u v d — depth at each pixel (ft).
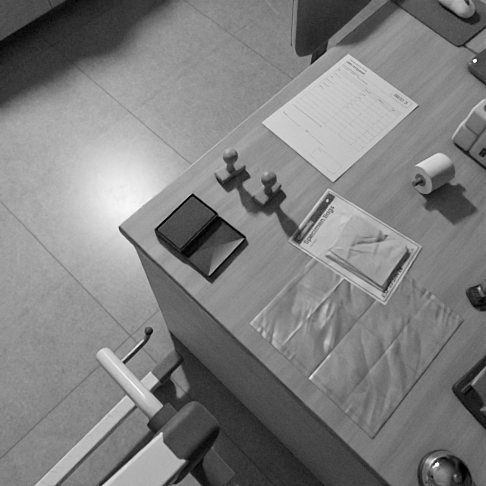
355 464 3.048
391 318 3.021
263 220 3.277
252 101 6.782
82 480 4.761
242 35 7.295
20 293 5.523
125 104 6.685
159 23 7.339
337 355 2.914
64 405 5.042
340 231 3.258
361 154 3.525
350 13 4.526
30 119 6.526
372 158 3.516
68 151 6.336
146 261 3.512
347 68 3.860
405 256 3.198
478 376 2.656
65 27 7.240
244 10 7.515
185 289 3.060
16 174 6.166
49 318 5.415
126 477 1.840
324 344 2.939
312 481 4.826
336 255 3.166
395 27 4.072
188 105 6.715
